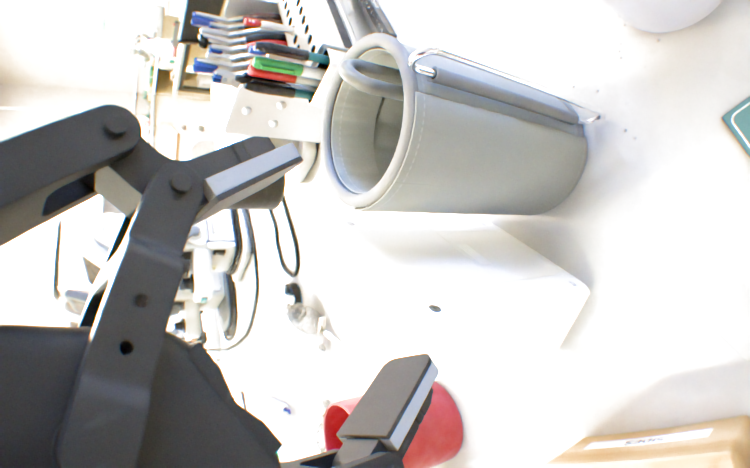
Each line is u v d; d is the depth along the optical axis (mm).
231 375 1118
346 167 226
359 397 324
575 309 220
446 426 315
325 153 225
